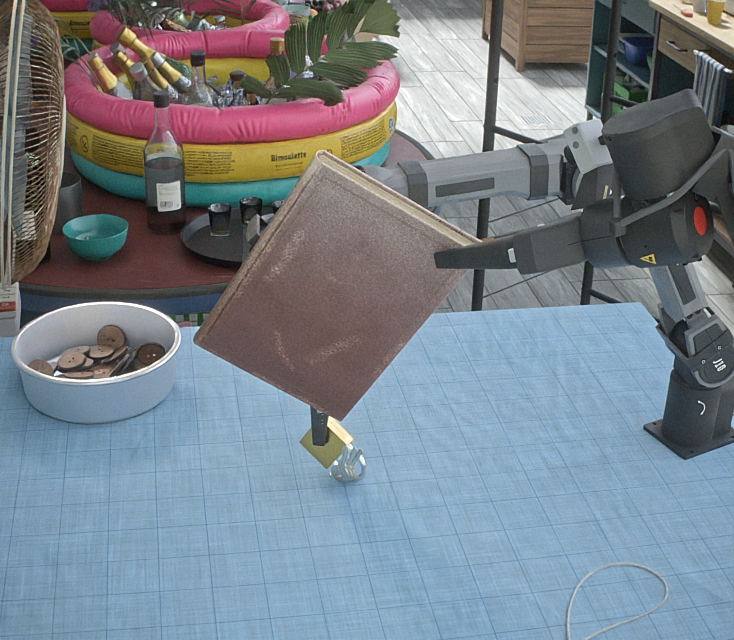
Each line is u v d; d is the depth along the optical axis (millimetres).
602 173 868
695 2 4250
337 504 1266
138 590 1125
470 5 7980
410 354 1572
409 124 5476
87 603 1104
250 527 1224
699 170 791
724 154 785
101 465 1315
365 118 2540
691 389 1341
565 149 882
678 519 1254
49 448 1342
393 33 2338
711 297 3894
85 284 2136
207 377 1501
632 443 1389
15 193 1579
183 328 1620
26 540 1186
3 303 1847
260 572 1159
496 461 1349
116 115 2409
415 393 1482
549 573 1169
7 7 1760
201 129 2368
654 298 3873
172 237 2340
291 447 1363
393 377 1516
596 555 1196
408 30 7222
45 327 1497
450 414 1439
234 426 1400
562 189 1193
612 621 1104
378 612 1111
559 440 1392
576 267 4076
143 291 2115
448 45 6901
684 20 4137
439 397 1474
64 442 1354
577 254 867
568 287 3927
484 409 1451
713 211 2425
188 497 1268
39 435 1365
